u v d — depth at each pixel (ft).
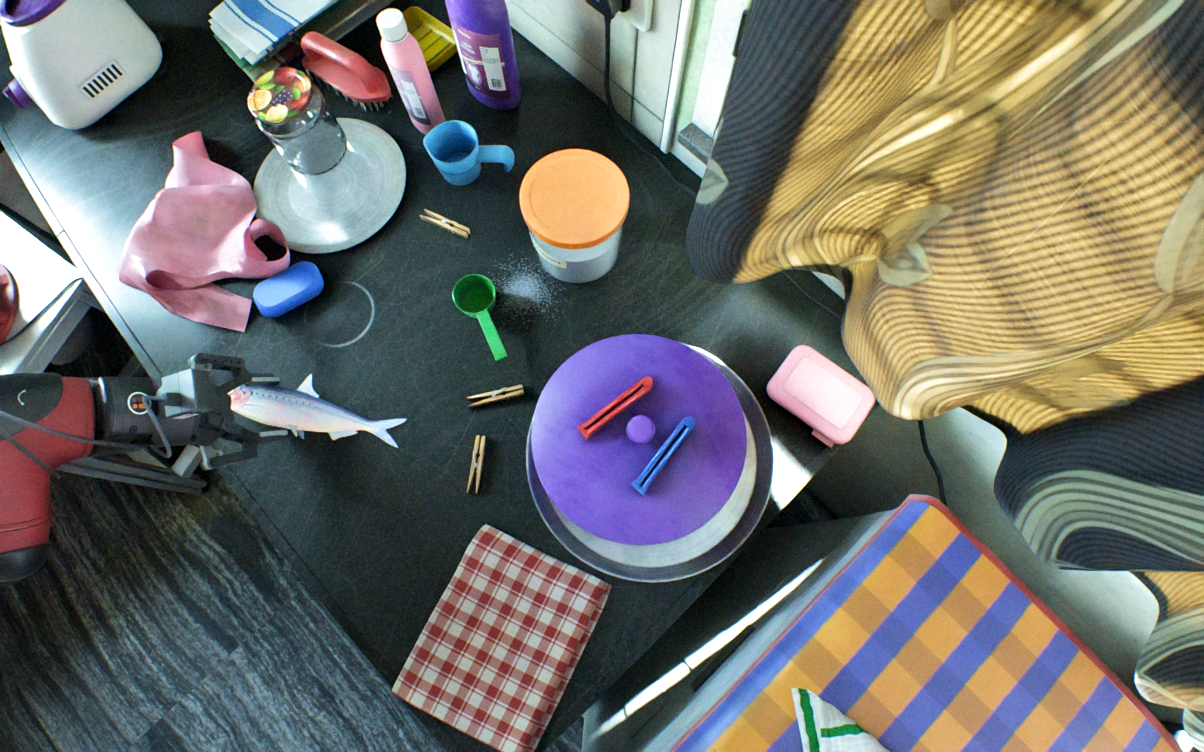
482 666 2.371
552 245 2.456
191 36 3.257
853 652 2.061
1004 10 1.183
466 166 2.815
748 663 2.273
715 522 2.522
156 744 4.654
